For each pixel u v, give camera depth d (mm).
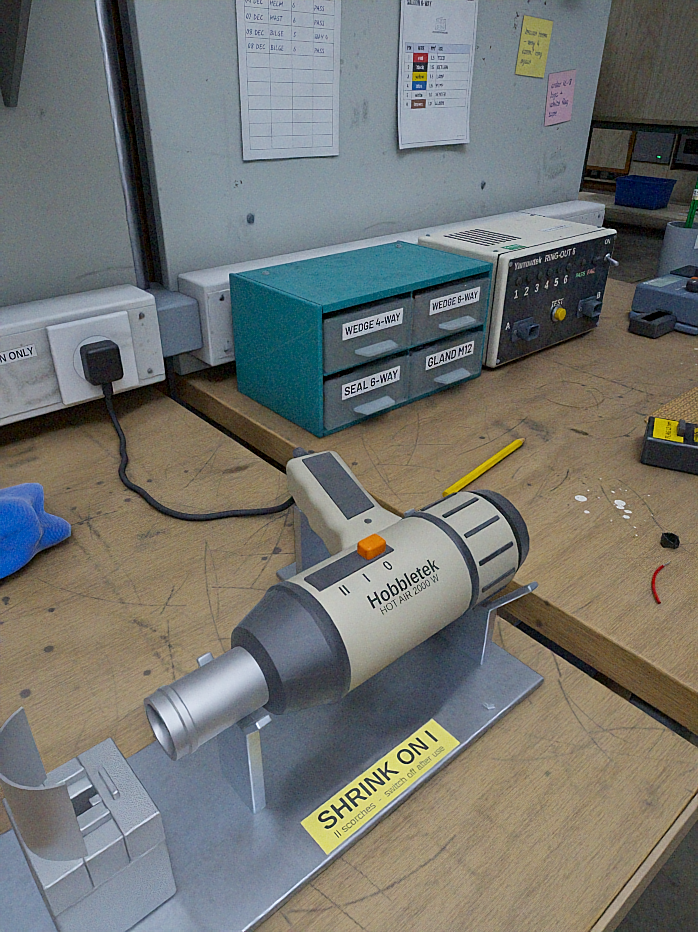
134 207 774
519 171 1146
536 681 435
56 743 400
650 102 5329
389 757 386
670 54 5114
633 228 6131
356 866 339
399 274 757
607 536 580
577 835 354
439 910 322
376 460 689
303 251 909
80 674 445
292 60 798
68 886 270
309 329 677
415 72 920
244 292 745
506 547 395
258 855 338
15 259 688
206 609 499
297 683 319
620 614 497
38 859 272
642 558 554
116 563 544
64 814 257
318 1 791
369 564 357
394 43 883
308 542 504
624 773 385
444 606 369
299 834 347
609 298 1178
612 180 7909
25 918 312
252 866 333
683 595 515
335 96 855
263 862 335
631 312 1074
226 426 819
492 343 868
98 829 283
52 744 399
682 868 1229
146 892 306
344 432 741
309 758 385
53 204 691
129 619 489
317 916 319
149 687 436
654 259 5142
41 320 666
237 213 831
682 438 668
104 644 468
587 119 1211
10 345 654
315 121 850
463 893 329
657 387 851
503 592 544
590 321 998
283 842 343
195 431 741
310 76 822
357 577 348
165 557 551
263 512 595
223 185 805
